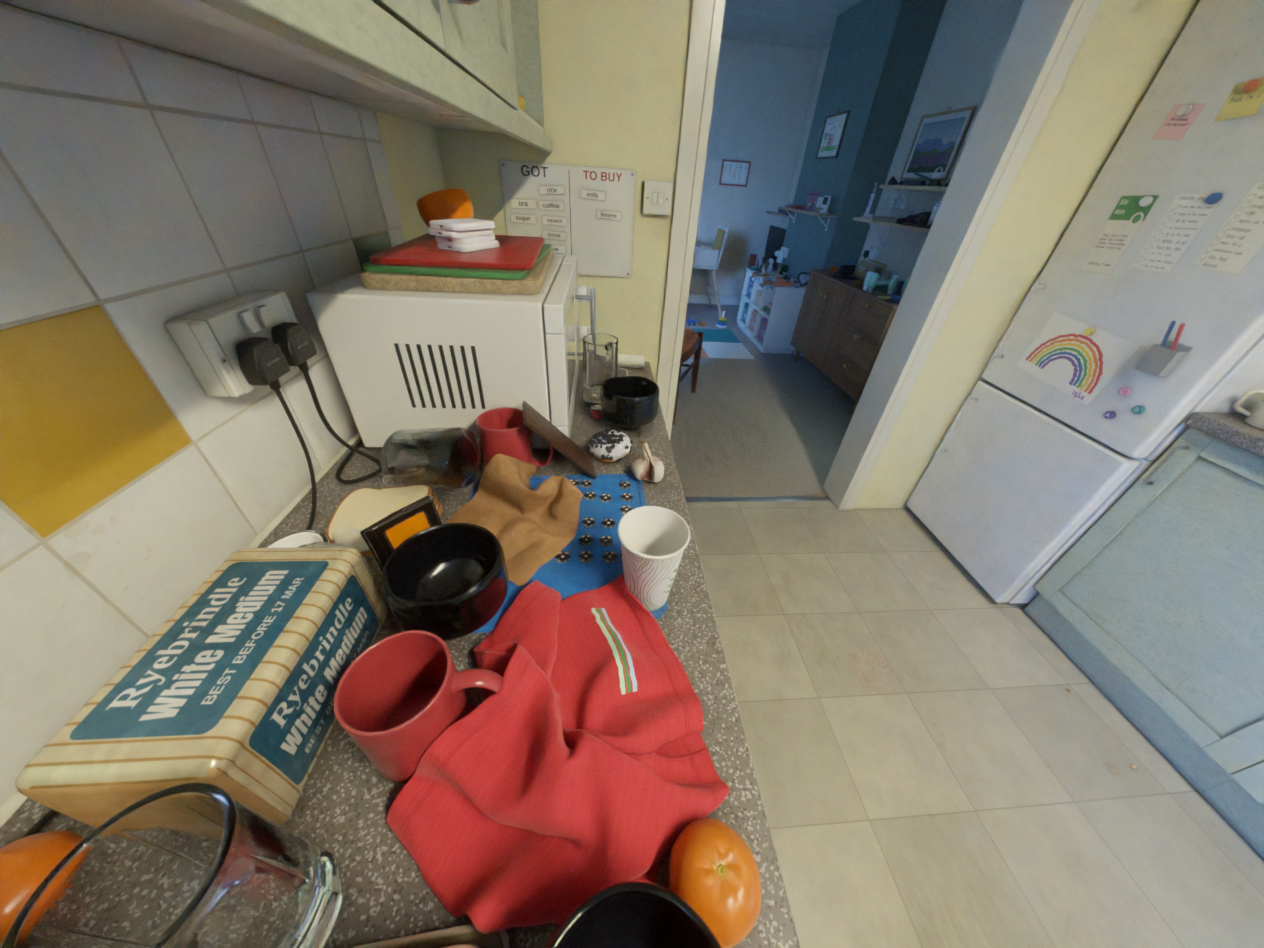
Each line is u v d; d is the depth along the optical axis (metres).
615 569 0.531
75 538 0.347
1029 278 1.471
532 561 0.520
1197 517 1.115
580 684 0.405
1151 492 1.204
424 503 0.468
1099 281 1.273
